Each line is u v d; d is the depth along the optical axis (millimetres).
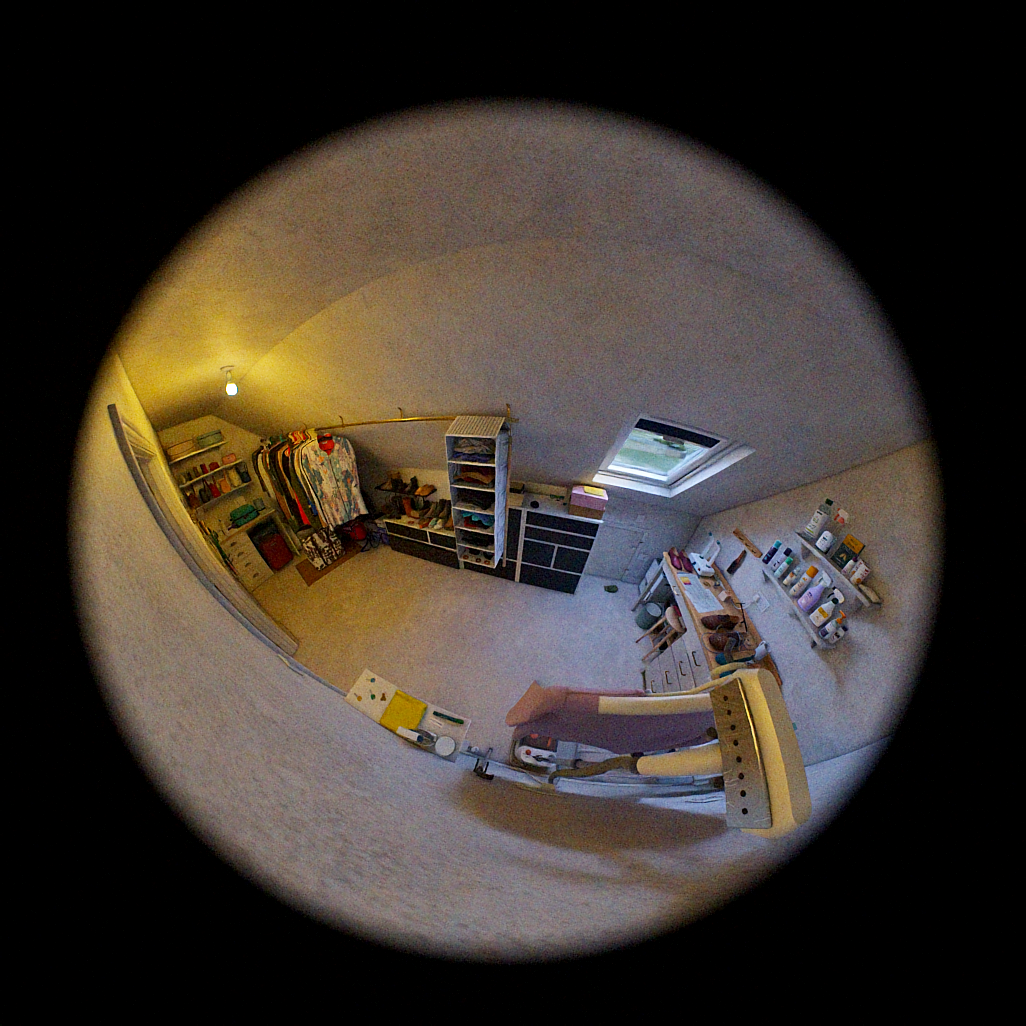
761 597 878
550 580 2275
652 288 296
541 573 2254
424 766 312
